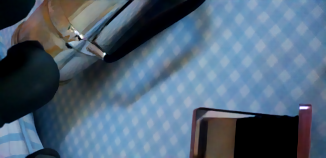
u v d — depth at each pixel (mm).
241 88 309
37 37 399
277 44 289
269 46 294
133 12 371
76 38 384
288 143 236
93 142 443
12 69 91
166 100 368
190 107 344
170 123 359
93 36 384
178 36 372
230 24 326
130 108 405
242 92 308
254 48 305
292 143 242
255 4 310
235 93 313
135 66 411
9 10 82
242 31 315
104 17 370
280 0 293
